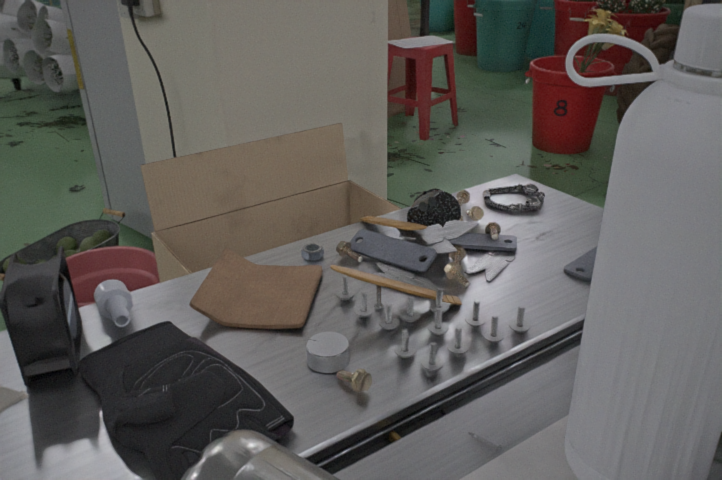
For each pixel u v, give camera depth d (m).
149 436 0.440
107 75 2.180
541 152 3.198
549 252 0.698
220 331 0.576
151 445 0.435
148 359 0.518
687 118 0.299
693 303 0.325
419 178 2.920
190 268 1.227
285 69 1.565
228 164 1.204
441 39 3.422
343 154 1.339
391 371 0.524
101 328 0.583
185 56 1.543
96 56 2.184
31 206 2.697
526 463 0.436
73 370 0.519
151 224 2.350
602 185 2.819
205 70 1.488
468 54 5.182
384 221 0.730
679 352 0.339
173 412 0.449
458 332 0.534
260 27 1.485
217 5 1.402
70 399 0.500
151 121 1.827
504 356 0.543
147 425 0.449
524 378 0.515
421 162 3.099
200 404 0.465
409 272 0.656
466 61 5.026
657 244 0.322
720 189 0.298
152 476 0.432
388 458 0.443
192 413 0.458
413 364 0.532
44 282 0.503
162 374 0.496
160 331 0.553
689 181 0.302
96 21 2.104
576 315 0.592
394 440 0.482
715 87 0.295
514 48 4.609
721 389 0.354
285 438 0.460
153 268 1.782
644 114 0.317
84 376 0.511
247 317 0.586
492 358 0.537
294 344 0.558
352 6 1.628
